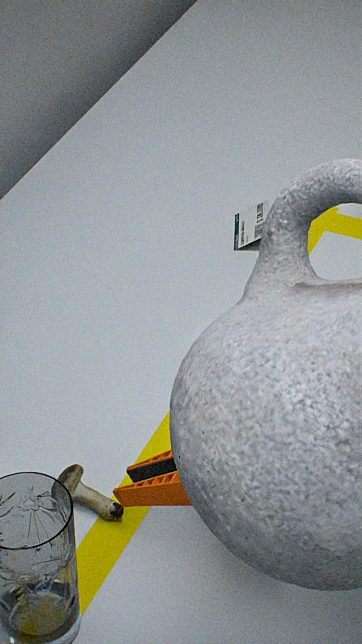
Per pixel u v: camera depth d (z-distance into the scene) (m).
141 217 1.244
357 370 0.434
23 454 0.996
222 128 1.371
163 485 0.867
